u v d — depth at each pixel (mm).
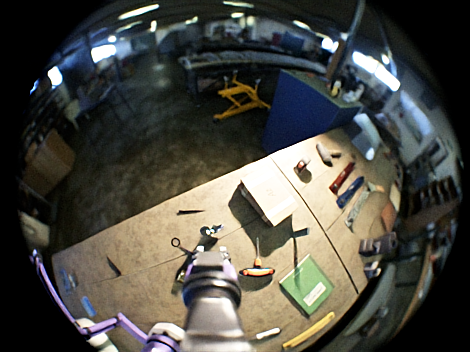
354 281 325
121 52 6344
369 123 755
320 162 628
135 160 1461
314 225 462
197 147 1629
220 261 134
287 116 1102
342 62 893
